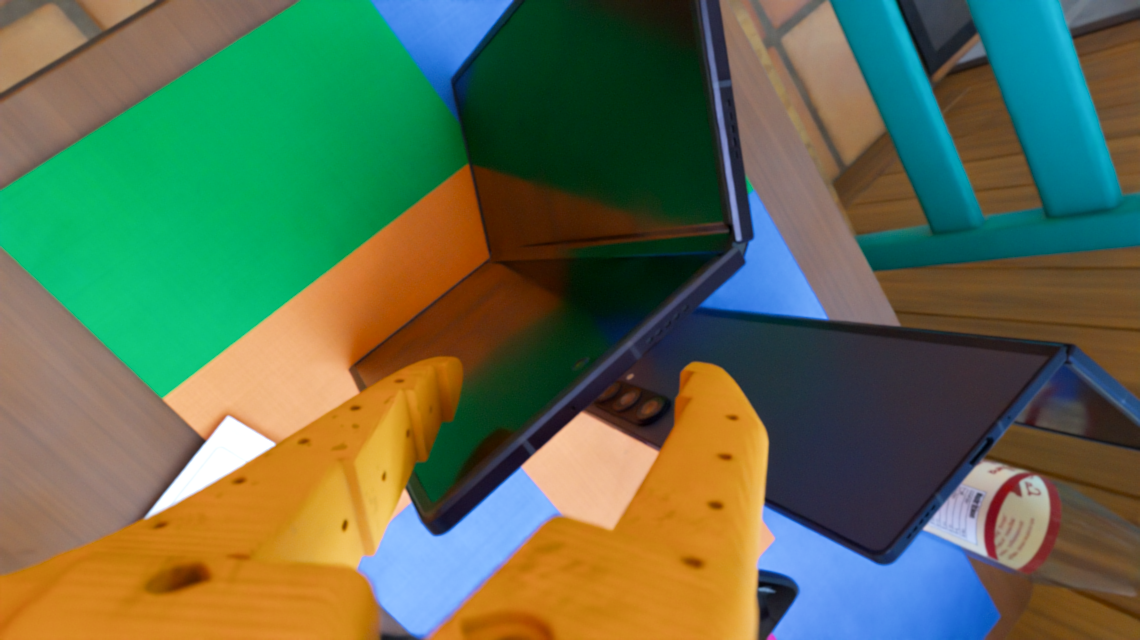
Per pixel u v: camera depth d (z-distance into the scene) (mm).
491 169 227
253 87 220
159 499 222
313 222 231
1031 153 523
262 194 224
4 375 203
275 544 67
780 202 315
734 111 109
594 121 148
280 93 224
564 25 150
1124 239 509
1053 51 469
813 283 327
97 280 208
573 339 122
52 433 209
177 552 63
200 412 223
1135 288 638
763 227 309
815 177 322
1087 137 489
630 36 126
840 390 183
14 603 53
